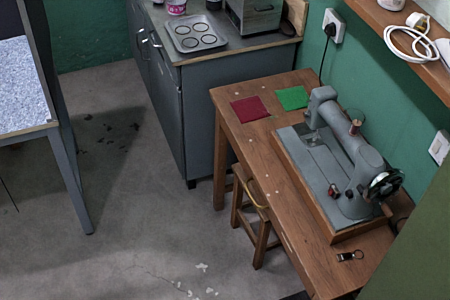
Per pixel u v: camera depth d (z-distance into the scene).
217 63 1.791
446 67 0.960
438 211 0.683
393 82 1.361
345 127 1.239
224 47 1.758
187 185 2.345
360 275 1.235
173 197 2.317
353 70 1.558
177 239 2.156
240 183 1.847
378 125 1.499
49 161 2.443
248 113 1.643
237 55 1.798
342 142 1.235
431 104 1.219
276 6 1.749
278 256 2.110
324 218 1.292
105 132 2.598
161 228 2.193
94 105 2.743
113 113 2.702
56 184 2.341
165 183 2.373
